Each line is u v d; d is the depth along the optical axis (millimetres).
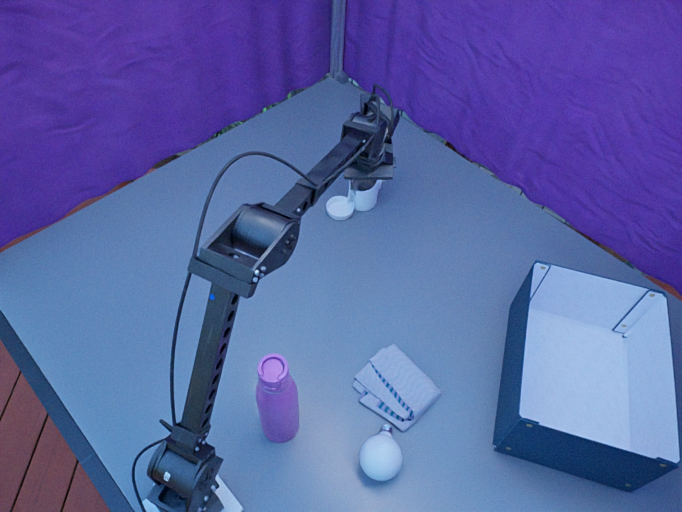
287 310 1217
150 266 1278
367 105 1143
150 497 867
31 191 1253
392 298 1246
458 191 1459
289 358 1146
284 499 978
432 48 1422
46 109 1174
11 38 1040
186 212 1383
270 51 1523
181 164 1487
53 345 1147
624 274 1309
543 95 1253
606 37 1073
